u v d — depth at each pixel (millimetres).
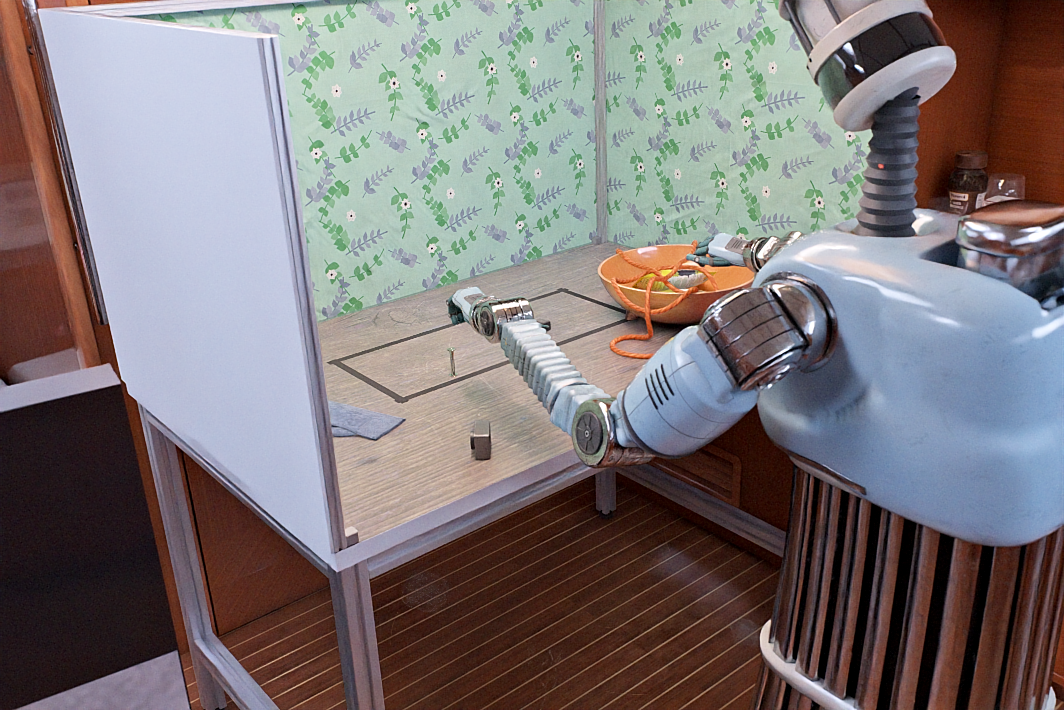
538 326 1553
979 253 1077
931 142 2211
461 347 2033
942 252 1136
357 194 2167
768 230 2237
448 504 1486
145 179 1523
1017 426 1035
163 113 1390
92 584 1027
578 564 2734
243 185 1252
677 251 2247
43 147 1947
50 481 973
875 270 1112
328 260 2167
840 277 1134
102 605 1040
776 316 1120
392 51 2125
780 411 1253
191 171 1372
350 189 2153
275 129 1155
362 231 2200
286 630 2530
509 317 1570
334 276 2187
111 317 1885
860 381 1148
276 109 1149
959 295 1041
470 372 1917
